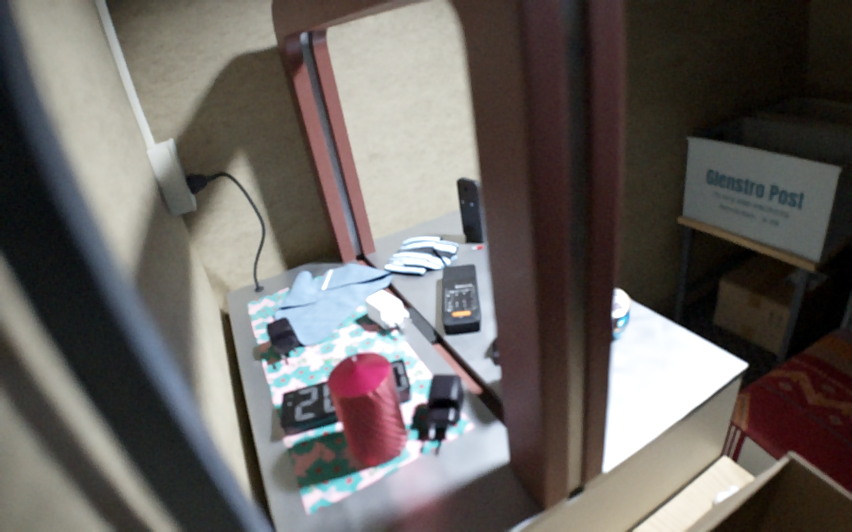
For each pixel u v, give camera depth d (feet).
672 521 1.718
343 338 2.304
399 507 1.443
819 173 3.559
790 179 3.812
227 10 2.506
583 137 0.897
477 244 2.989
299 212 3.139
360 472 1.581
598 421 1.289
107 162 1.367
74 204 0.459
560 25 0.768
